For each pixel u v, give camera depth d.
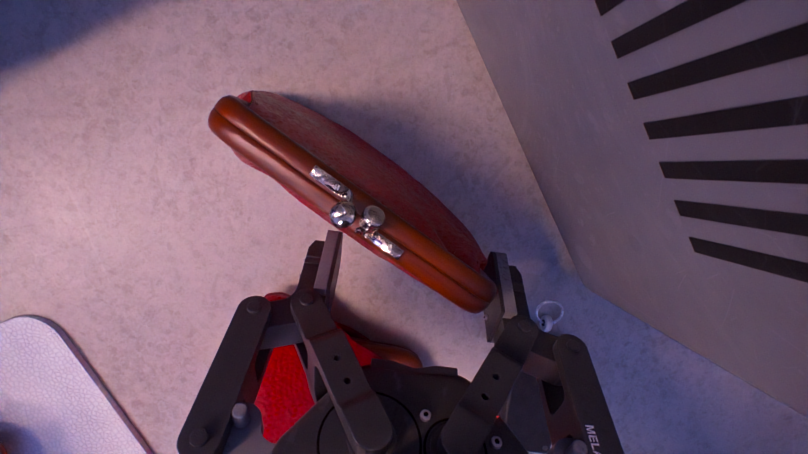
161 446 0.266
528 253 0.260
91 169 0.241
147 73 0.235
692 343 0.161
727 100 0.095
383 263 0.256
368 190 0.164
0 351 0.249
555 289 0.264
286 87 0.240
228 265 0.252
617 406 0.277
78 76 0.234
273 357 0.221
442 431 0.134
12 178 0.240
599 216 0.184
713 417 0.281
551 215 0.257
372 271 0.257
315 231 0.252
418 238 0.148
